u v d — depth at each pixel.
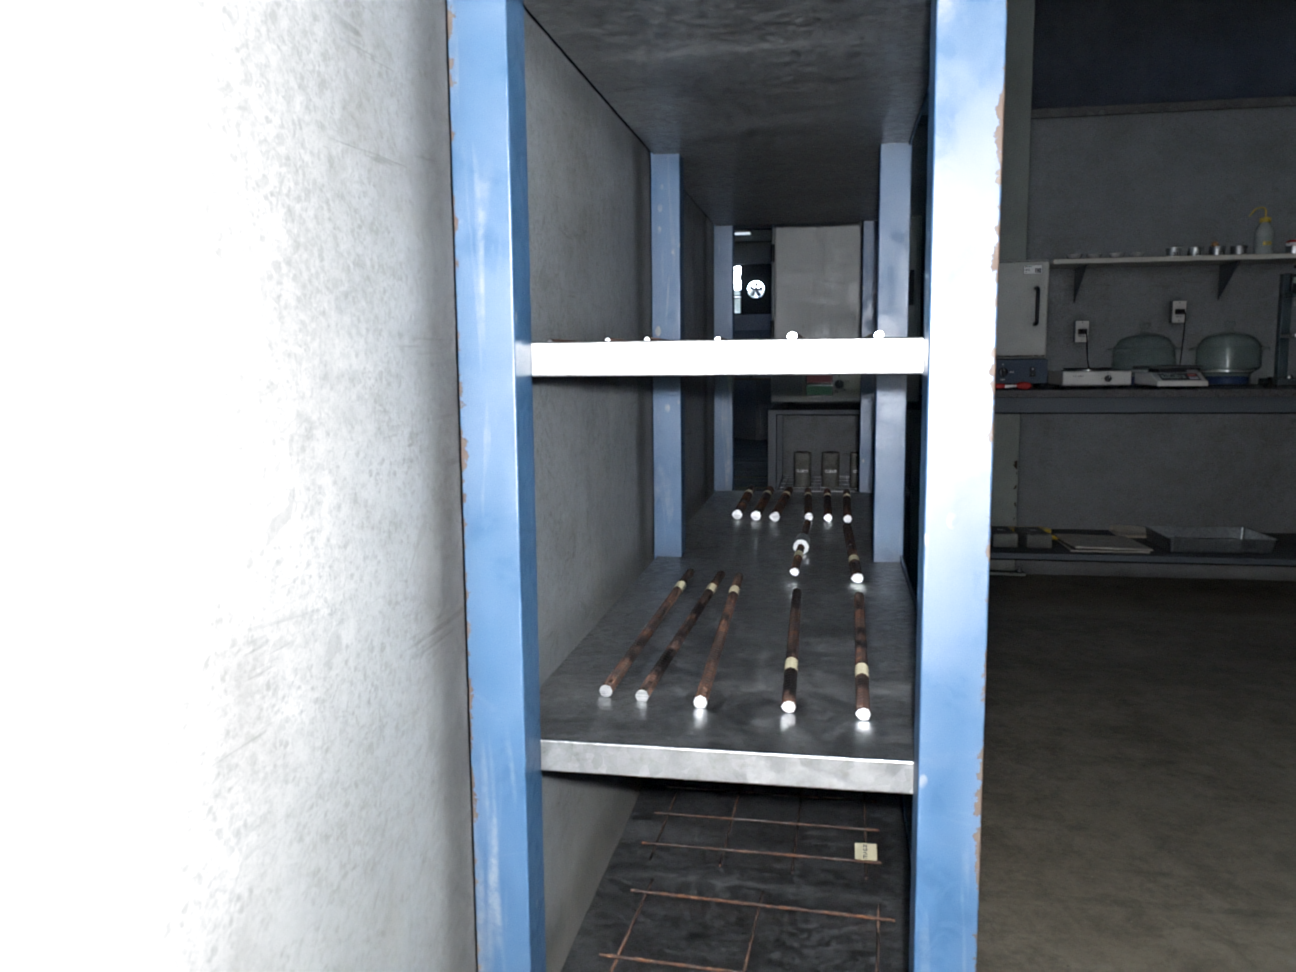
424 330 0.836
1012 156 4.509
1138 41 9.038
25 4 0.421
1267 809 2.248
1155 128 4.410
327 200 0.674
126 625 0.486
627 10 1.007
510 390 0.837
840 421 4.804
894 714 0.980
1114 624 3.821
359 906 0.733
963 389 0.772
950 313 0.767
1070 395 3.918
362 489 0.729
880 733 0.931
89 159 0.458
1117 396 3.888
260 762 0.602
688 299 2.357
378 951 0.765
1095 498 4.640
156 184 0.504
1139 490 4.602
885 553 1.718
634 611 1.395
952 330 0.769
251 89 0.584
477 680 0.874
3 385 0.412
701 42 1.110
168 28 0.511
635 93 1.318
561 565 1.272
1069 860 2.029
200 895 0.546
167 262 0.513
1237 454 4.510
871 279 2.562
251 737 0.593
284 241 0.621
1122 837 2.124
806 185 2.022
